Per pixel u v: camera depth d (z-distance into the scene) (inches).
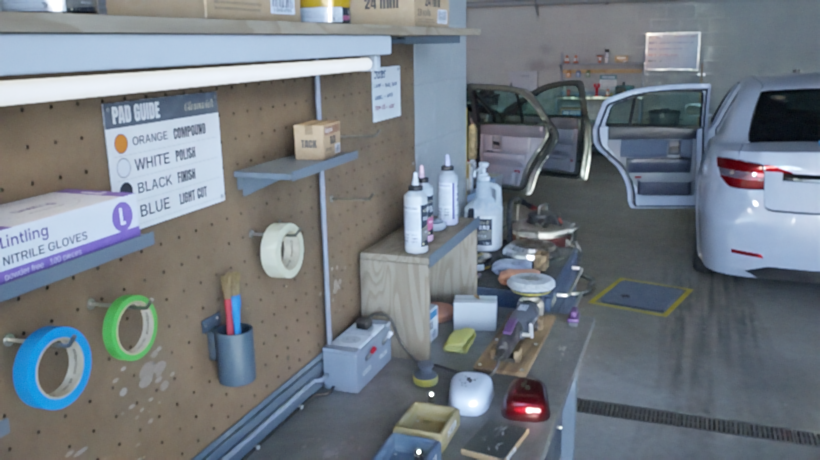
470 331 86.74
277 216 66.24
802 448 131.10
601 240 268.63
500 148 290.71
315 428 69.03
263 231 64.23
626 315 195.53
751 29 431.56
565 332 90.54
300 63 54.86
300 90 68.52
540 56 476.27
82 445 46.24
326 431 68.46
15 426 41.43
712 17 437.12
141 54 37.30
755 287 215.42
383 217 89.22
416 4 73.16
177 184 52.84
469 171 187.62
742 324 187.97
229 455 61.10
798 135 211.45
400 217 94.48
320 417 71.05
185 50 40.46
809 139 196.90
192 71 43.13
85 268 38.35
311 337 73.94
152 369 51.90
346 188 79.10
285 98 66.13
